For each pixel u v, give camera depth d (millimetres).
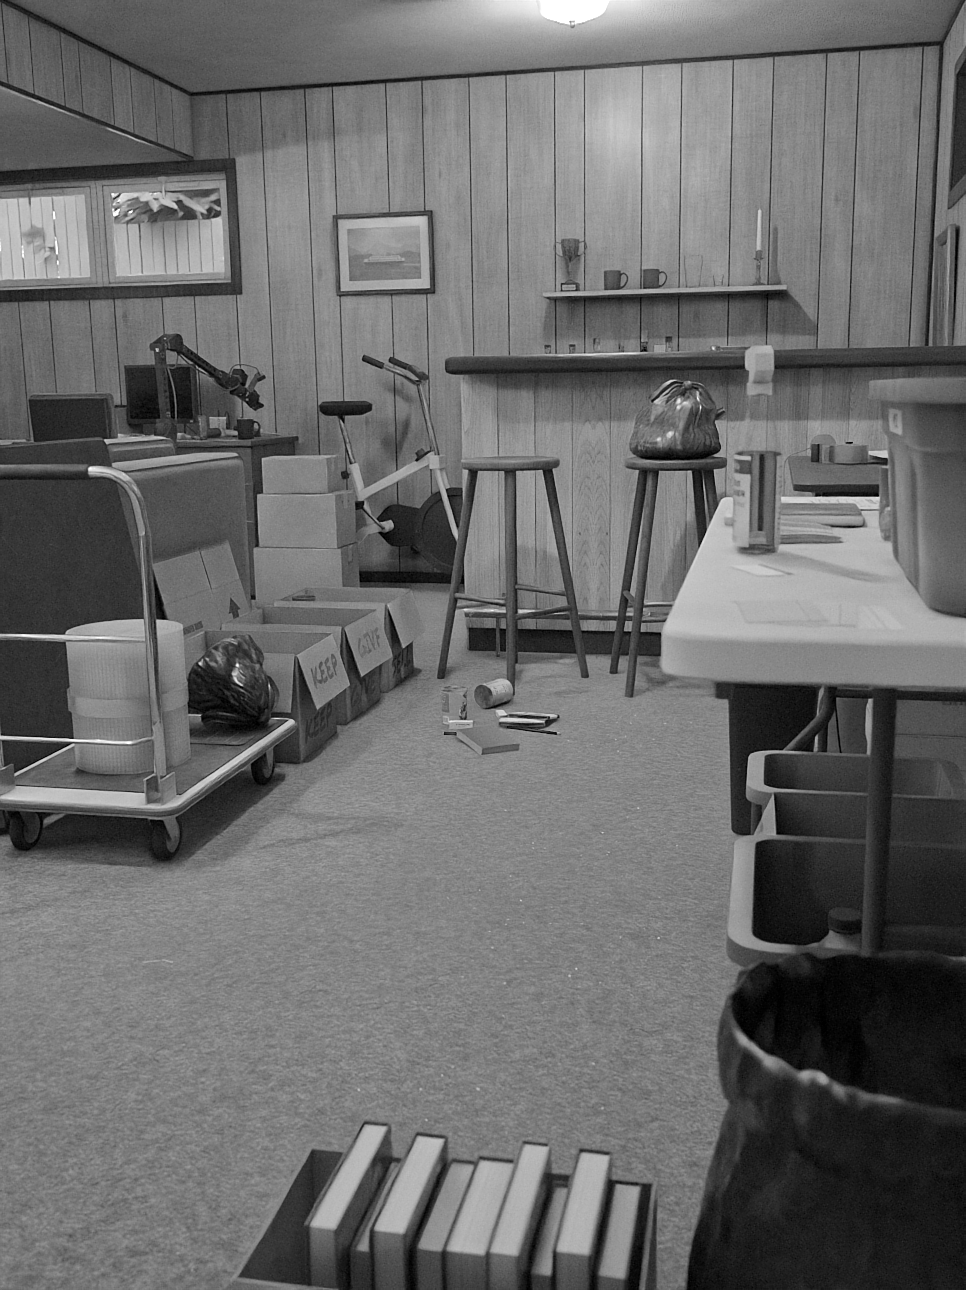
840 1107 986
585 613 4546
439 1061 1872
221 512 4361
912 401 1183
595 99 5902
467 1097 1776
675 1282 1403
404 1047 1914
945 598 1238
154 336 6578
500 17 5096
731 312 5957
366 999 2067
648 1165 1614
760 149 5794
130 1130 1709
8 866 2676
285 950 2253
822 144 5736
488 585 4742
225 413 6470
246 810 3012
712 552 1750
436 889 2518
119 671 2756
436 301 6237
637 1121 1712
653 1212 1211
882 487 1984
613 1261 1125
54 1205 1553
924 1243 985
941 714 2626
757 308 5929
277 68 5844
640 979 2122
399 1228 1135
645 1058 1872
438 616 5557
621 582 4634
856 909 1808
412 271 6226
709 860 2649
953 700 2413
